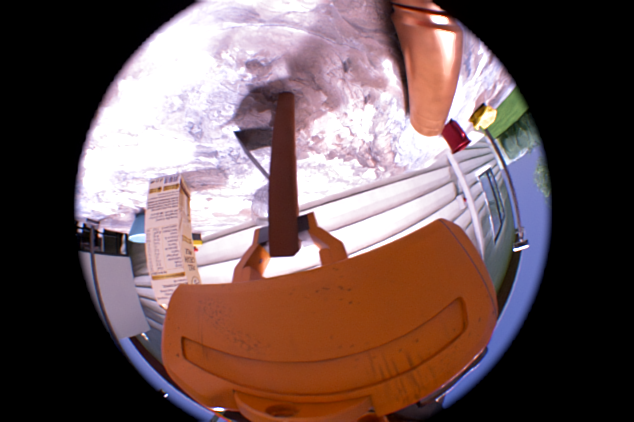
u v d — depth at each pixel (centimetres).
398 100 15.1
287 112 10.4
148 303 48.6
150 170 10.2
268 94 11.2
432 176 77.8
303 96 12.9
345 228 70.0
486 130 15.0
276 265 66.5
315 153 26.3
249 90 9.8
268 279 5.5
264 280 5.5
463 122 19.3
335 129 20.7
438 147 36.8
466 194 71.7
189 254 15.6
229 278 64.2
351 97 14.4
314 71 9.7
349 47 6.7
